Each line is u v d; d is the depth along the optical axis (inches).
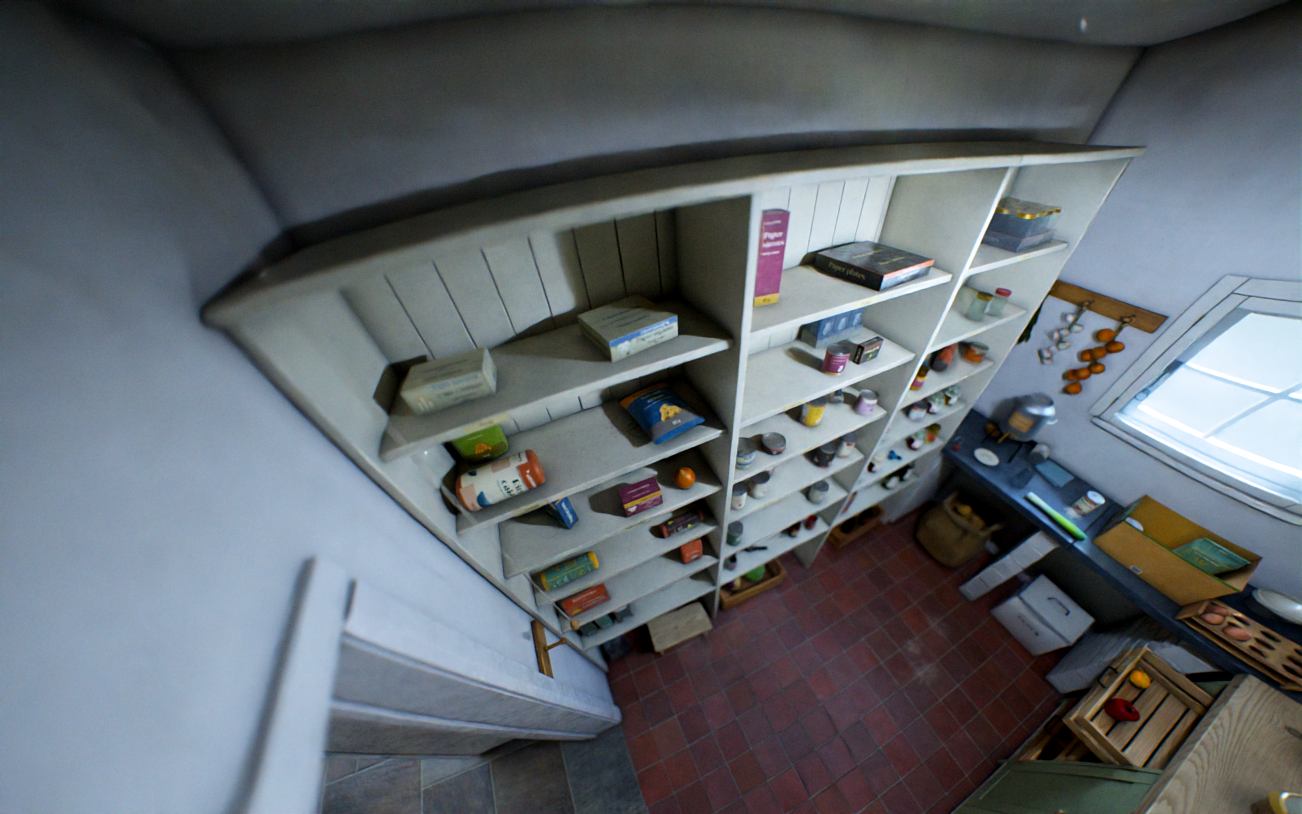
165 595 8.70
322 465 17.94
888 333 45.96
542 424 39.75
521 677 31.55
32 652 6.47
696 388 40.92
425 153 21.17
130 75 12.41
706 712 70.77
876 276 32.64
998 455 70.29
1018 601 69.97
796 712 69.00
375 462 21.64
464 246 15.66
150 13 11.79
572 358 28.62
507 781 63.83
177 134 13.48
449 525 29.22
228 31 13.22
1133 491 55.75
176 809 7.39
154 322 10.68
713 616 83.23
